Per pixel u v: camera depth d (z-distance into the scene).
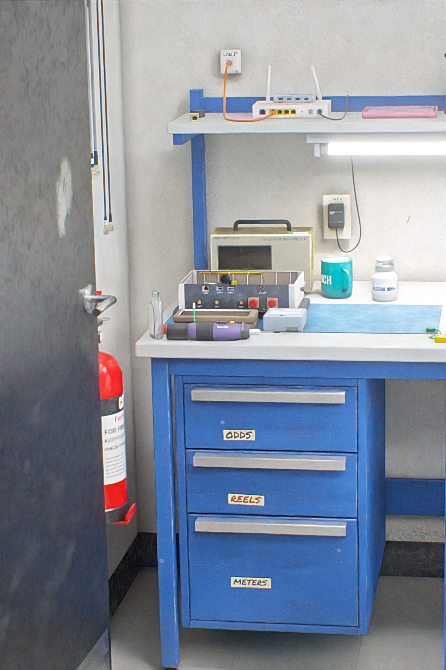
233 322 3.874
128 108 4.536
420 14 4.356
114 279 4.465
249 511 3.985
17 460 3.204
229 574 4.029
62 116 3.401
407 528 4.675
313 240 4.535
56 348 3.407
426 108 4.293
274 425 3.927
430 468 4.626
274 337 3.906
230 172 4.530
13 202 3.142
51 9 3.317
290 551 3.991
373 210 4.490
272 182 4.518
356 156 4.465
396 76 4.401
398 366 3.836
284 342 3.854
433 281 4.507
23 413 3.229
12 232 3.142
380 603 4.513
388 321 4.033
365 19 4.381
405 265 4.510
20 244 3.185
